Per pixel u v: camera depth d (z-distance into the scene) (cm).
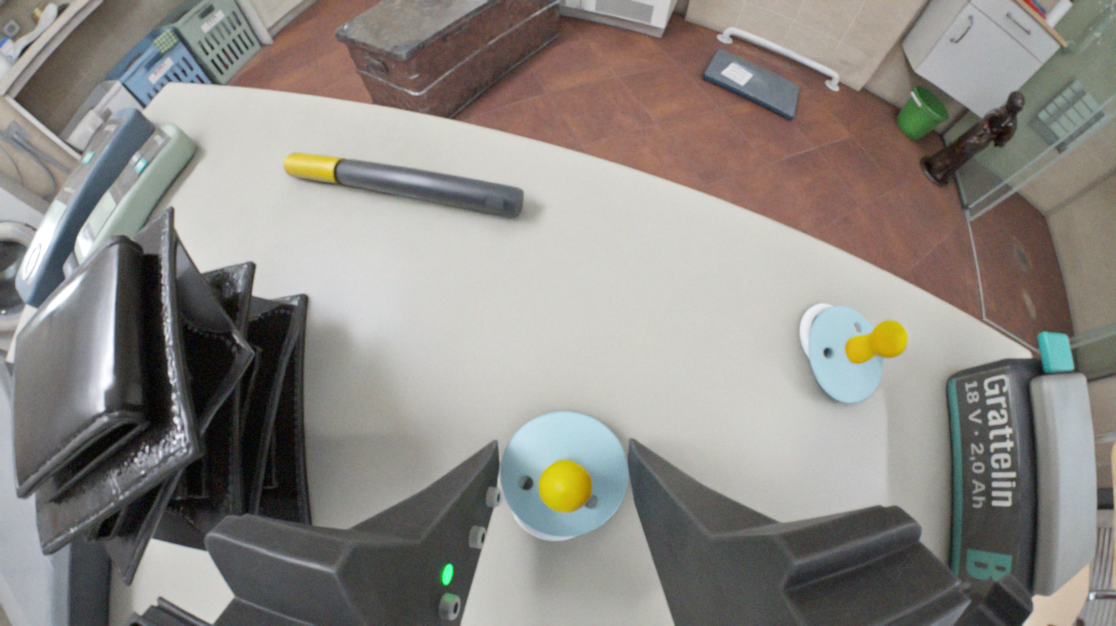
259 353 10.8
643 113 124.2
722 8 139.8
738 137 122.5
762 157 119.5
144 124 17.2
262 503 10.3
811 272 15.3
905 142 132.8
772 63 144.4
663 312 14.4
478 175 16.5
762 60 144.5
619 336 14.0
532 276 14.8
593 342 13.9
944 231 114.1
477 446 12.3
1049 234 123.7
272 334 11.2
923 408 13.0
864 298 15.0
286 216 15.5
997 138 90.3
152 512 5.6
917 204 118.1
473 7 94.4
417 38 87.7
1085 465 6.2
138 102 98.9
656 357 13.7
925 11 95.0
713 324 14.3
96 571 6.6
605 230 15.6
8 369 7.8
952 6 77.8
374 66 99.1
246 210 15.7
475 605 10.1
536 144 17.3
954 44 85.0
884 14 104.8
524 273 14.8
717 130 123.1
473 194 14.7
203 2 99.8
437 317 14.0
